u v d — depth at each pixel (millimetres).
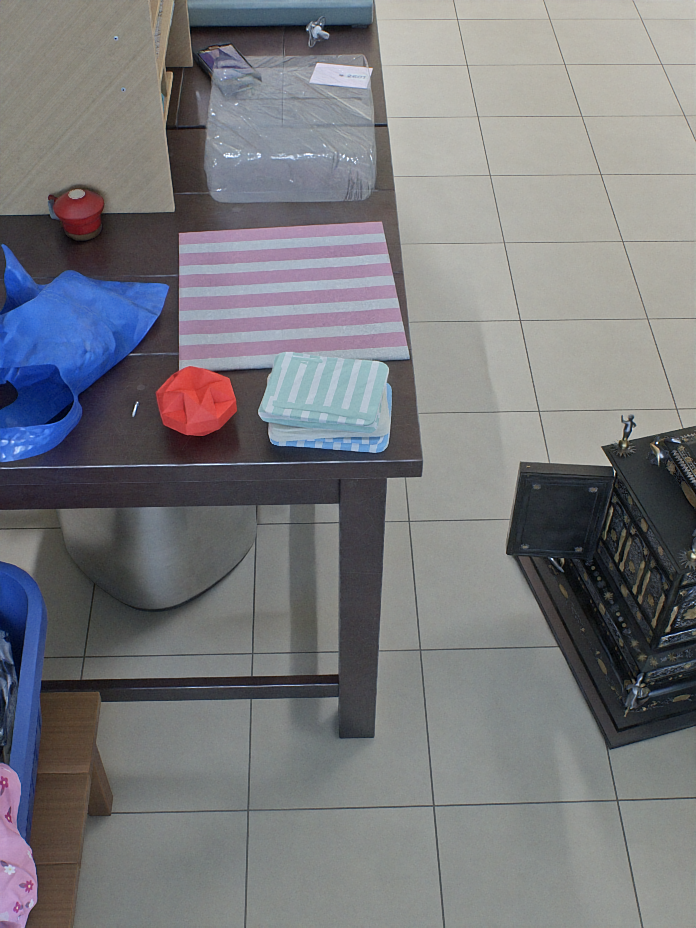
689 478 1786
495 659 2039
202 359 1493
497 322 2660
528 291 2737
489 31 3621
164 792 1863
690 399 2490
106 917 1723
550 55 3518
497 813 1841
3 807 1207
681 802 1854
